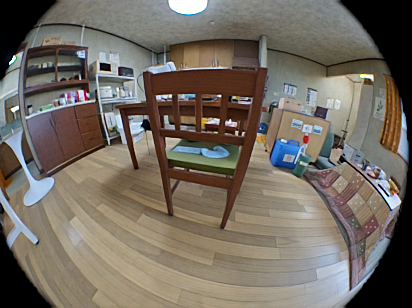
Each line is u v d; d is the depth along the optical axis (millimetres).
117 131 1968
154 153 1494
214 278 354
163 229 582
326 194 718
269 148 1447
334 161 1385
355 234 264
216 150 600
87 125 1258
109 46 1367
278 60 2027
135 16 969
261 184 962
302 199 746
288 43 1432
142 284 299
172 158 521
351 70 757
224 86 269
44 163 694
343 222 410
